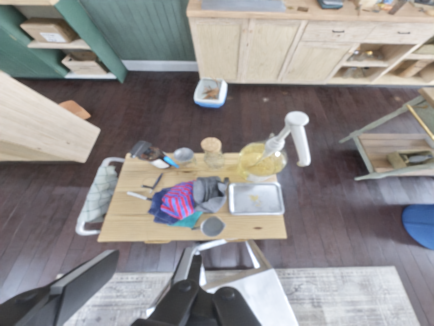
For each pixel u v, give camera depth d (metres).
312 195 1.422
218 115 1.855
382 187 1.477
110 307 1.023
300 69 1.815
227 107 1.922
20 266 1.118
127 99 1.942
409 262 1.192
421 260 1.201
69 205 1.325
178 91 2.036
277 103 1.978
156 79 2.139
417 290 1.112
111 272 0.091
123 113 1.831
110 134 1.684
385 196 1.435
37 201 1.333
